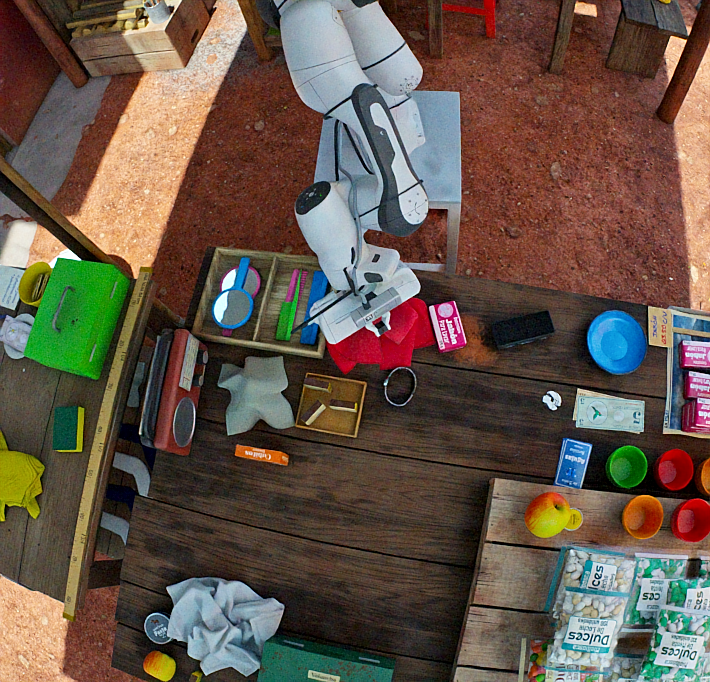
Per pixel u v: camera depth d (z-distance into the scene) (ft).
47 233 7.606
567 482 3.476
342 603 3.460
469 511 3.534
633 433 3.512
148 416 3.433
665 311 3.700
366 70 3.565
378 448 3.742
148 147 7.779
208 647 3.348
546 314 3.772
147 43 7.652
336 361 3.955
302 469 3.769
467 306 3.950
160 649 3.494
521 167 6.810
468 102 7.219
